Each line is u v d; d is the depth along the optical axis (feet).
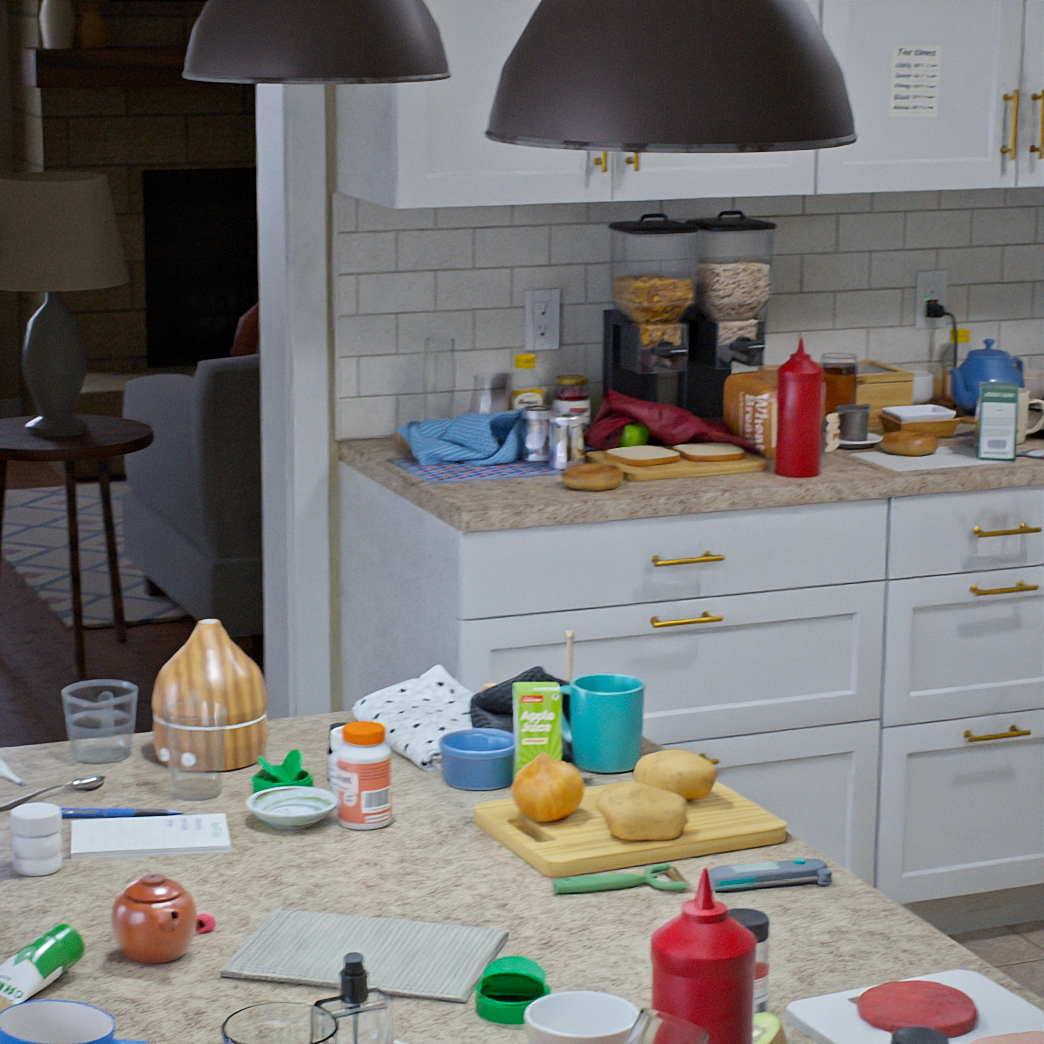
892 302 17.339
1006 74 16.102
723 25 5.738
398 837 9.102
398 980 7.790
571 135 5.755
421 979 7.796
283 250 15.758
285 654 16.359
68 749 10.048
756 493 14.873
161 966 7.962
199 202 32.293
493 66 14.894
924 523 15.355
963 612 15.613
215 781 9.684
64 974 7.897
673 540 14.770
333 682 16.431
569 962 8.013
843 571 15.224
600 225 16.449
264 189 16.023
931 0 15.837
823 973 7.941
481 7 14.796
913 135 15.978
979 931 16.453
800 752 15.365
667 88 5.687
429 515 14.711
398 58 8.158
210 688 9.708
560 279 16.422
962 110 16.069
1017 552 15.638
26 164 30.915
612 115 5.711
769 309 17.010
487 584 14.397
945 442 16.166
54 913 8.383
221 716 9.713
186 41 30.434
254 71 8.090
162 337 32.464
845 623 15.331
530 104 5.841
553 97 5.790
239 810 9.369
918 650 15.549
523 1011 7.551
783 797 15.415
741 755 15.220
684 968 6.465
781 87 5.752
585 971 7.945
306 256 15.749
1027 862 16.125
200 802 9.451
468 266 16.176
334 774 9.414
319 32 8.063
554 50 5.825
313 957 7.952
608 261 16.520
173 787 9.614
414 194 14.845
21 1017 6.739
